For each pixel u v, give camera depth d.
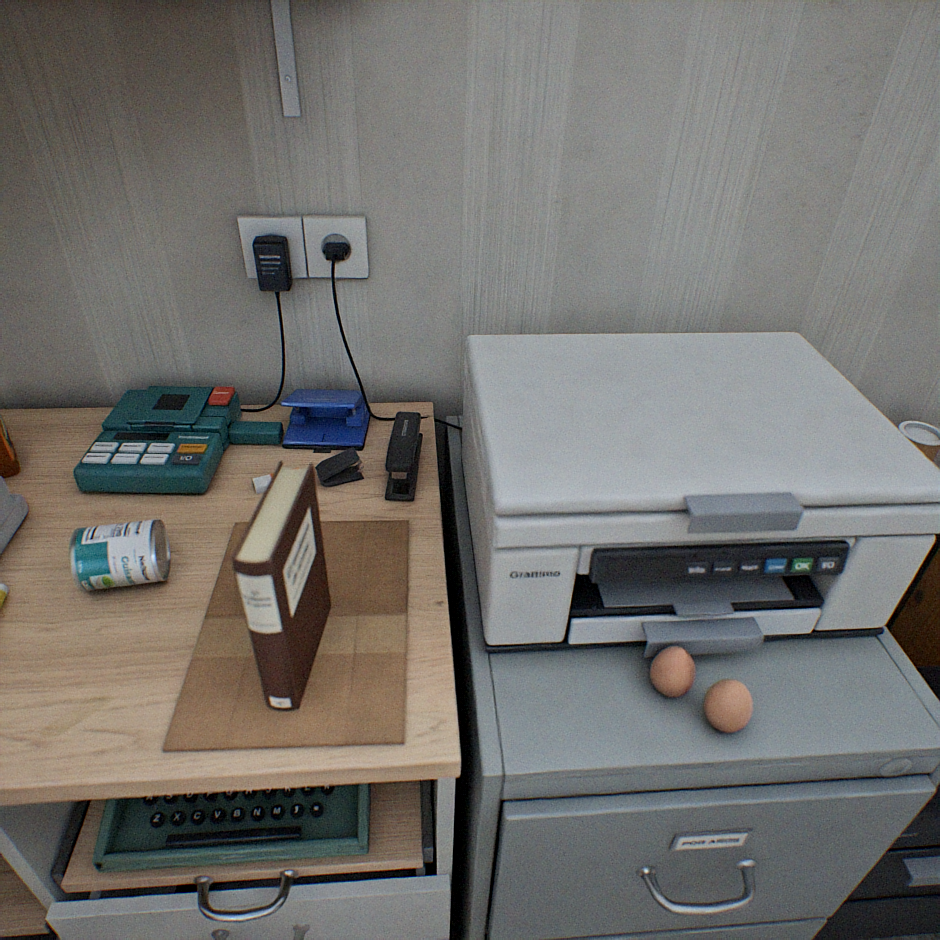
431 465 0.950
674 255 0.986
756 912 0.827
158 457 0.873
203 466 0.872
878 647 0.751
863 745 0.657
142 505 0.866
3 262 0.919
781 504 0.612
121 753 0.603
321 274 0.951
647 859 0.717
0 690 0.649
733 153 0.909
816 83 0.866
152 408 0.948
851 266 1.018
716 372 0.809
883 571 0.696
